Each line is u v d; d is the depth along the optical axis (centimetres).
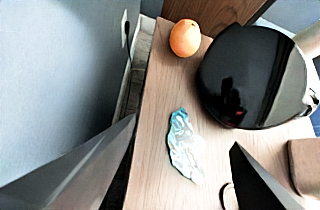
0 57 9.7
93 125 34.3
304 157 21.3
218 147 19.9
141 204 14.7
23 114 12.5
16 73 11.1
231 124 18.3
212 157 19.1
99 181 5.6
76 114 23.1
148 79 20.3
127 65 76.6
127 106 80.4
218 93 18.4
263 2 27.7
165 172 16.5
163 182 16.1
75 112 22.6
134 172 15.5
